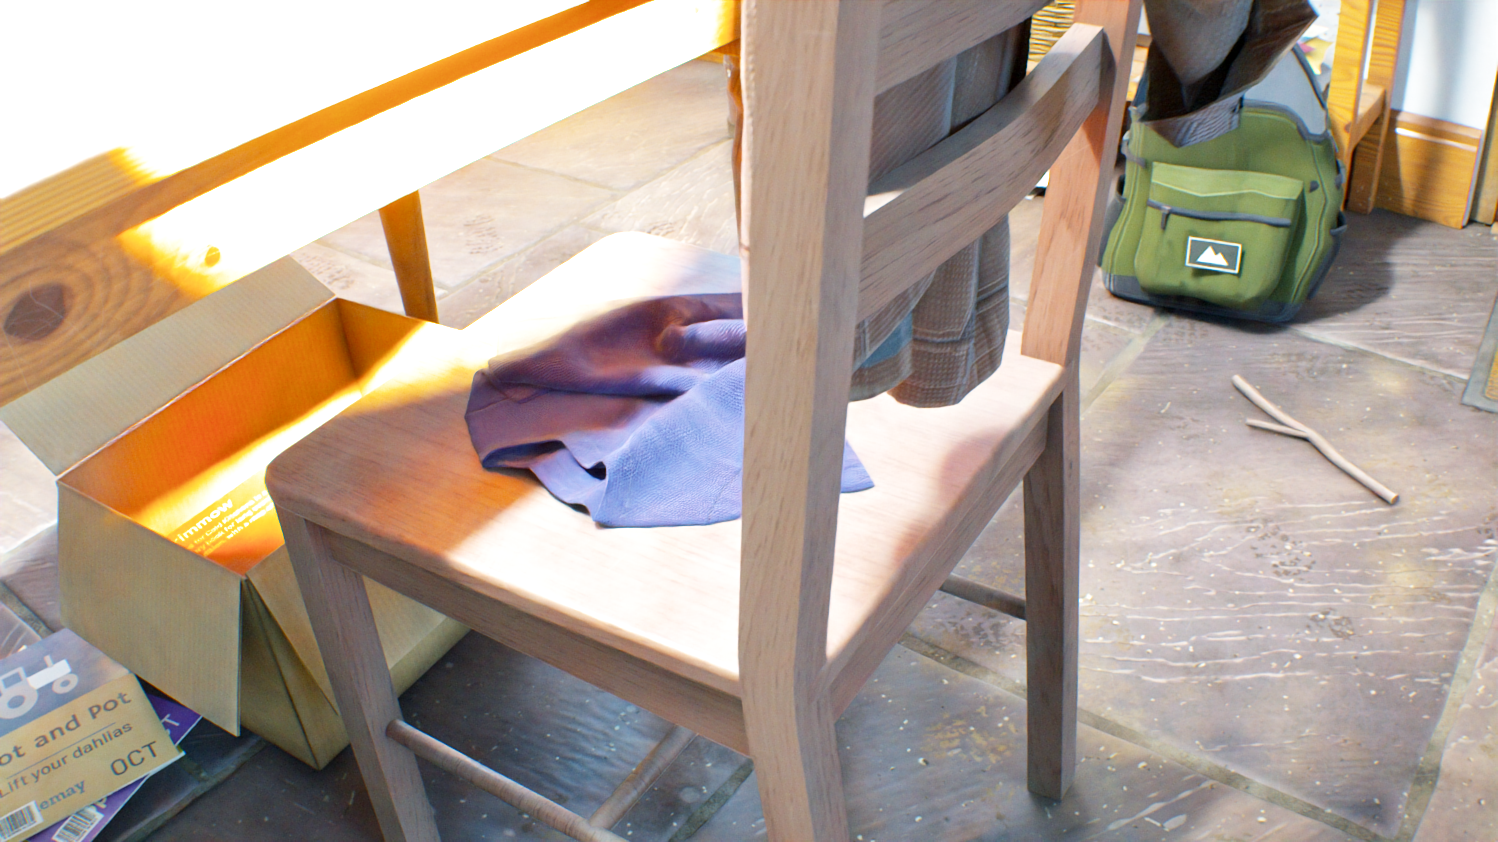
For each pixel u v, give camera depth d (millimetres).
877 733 1244
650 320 960
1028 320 914
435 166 829
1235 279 1751
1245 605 1354
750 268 533
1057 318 900
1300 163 1668
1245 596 1366
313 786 1215
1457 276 1933
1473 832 1076
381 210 1533
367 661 960
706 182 2356
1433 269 1956
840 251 522
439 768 1231
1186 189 1720
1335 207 1699
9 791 1162
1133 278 1871
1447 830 1081
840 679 738
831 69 462
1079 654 1312
